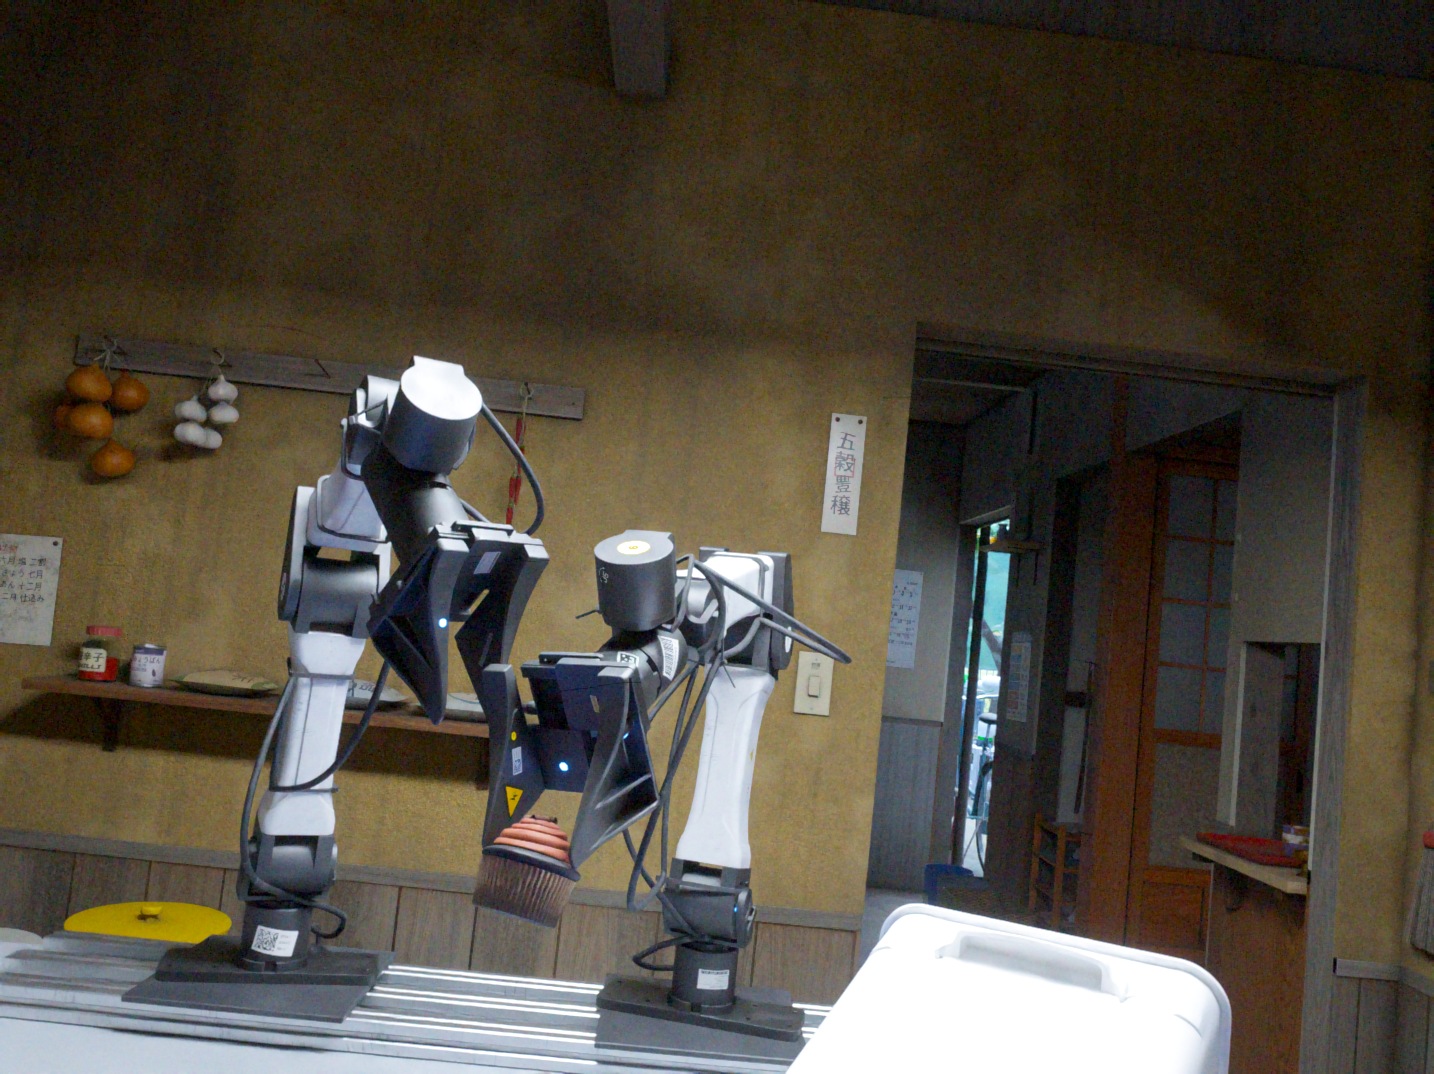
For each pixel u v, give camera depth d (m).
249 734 2.125
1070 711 4.610
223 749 2.121
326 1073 0.941
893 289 2.247
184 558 2.148
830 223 2.254
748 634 1.011
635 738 0.723
